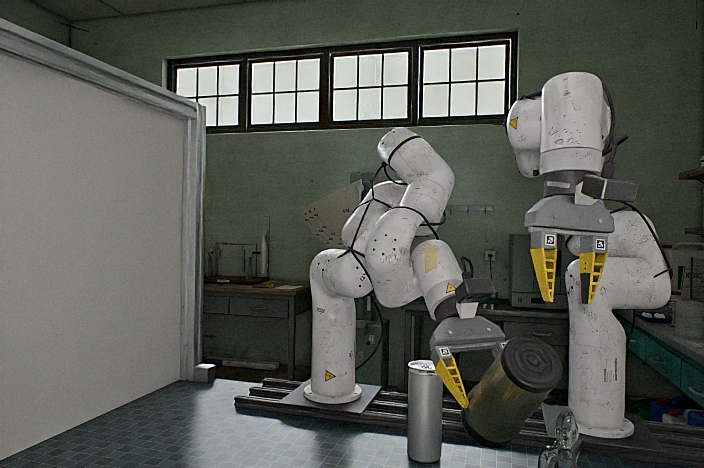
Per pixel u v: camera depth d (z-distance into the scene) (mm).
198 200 1256
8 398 822
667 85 3431
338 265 989
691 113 3394
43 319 882
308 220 3806
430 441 822
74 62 898
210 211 4324
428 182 966
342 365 1048
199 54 4373
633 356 3484
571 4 3587
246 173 4238
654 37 3451
